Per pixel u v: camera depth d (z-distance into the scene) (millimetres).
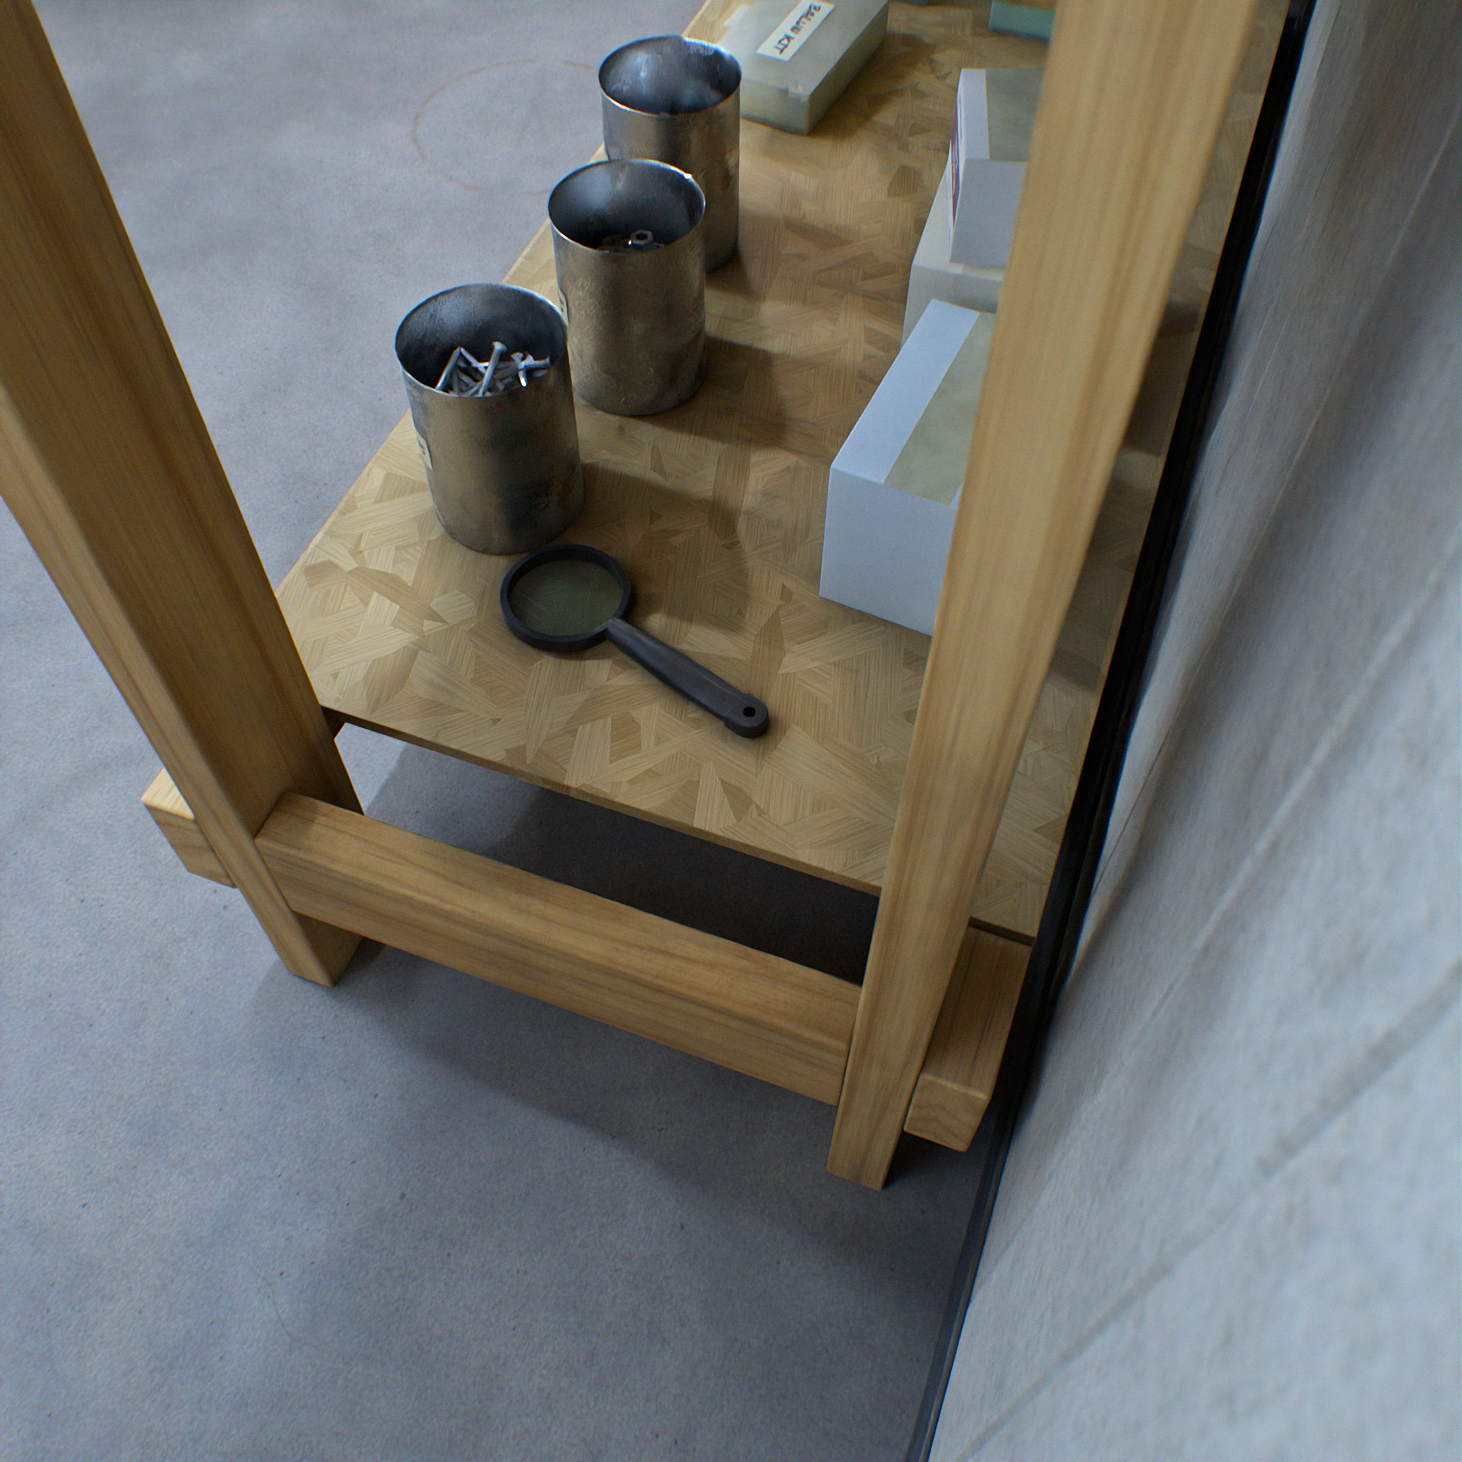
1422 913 211
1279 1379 210
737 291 1057
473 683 845
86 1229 875
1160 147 290
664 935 762
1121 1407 311
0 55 477
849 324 1035
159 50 1656
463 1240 872
